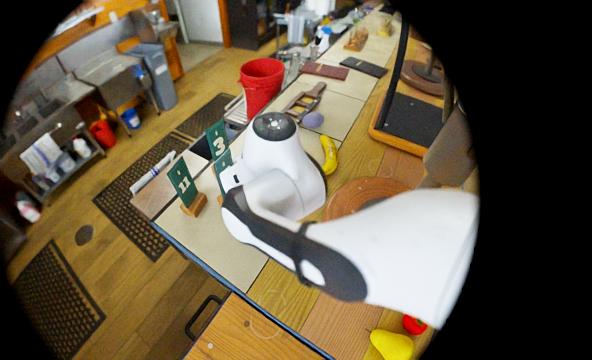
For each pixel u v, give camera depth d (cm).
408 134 67.5
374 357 38.6
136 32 246.0
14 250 177.6
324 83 92.6
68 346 132.6
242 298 52.1
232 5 325.9
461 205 12.4
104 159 245.4
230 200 31.5
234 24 351.3
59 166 211.1
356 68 100.7
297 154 31.9
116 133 272.4
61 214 205.5
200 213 63.7
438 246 12.2
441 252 11.9
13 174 165.7
